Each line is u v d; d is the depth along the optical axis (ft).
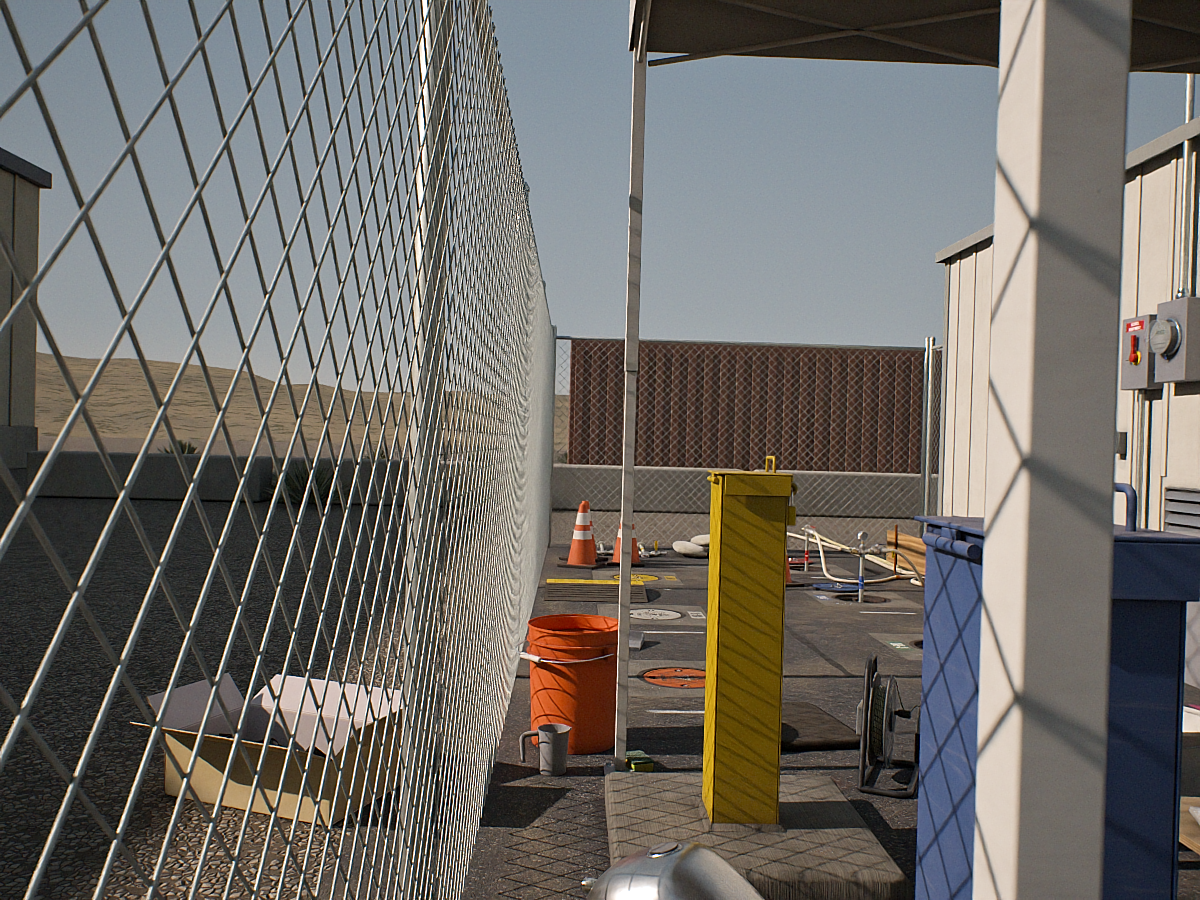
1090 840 1.004
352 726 2.894
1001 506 1.049
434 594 4.753
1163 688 2.477
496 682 8.630
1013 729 1.007
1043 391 0.997
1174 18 9.129
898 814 8.068
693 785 7.964
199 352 1.634
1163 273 16.404
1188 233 15.507
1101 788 1.004
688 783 8.008
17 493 1.109
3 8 1.059
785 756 9.492
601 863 6.971
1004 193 1.063
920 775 2.947
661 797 7.675
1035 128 0.997
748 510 7.059
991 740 1.058
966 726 2.619
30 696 1.129
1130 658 2.474
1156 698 2.477
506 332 8.895
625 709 8.896
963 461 24.559
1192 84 15.476
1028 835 1.002
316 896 2.480
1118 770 2.476
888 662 13.808
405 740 4.737
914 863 7.121
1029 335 0.999
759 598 7.069
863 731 8.651
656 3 8.972
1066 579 1.000
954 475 25.112
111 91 1.306
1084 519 1.000
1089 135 0.995
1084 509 1.000
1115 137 0.996
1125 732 2.476
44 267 1.134
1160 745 2.479
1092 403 0.999
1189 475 15.565
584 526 23.287
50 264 1.142
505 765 9.003
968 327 24.479
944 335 25.937
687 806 7.500
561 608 17.487
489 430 7.159
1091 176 0.996
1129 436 17.201
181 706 8.375
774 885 6.354
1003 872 1.021
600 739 9.449
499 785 8.480
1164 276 16.374
